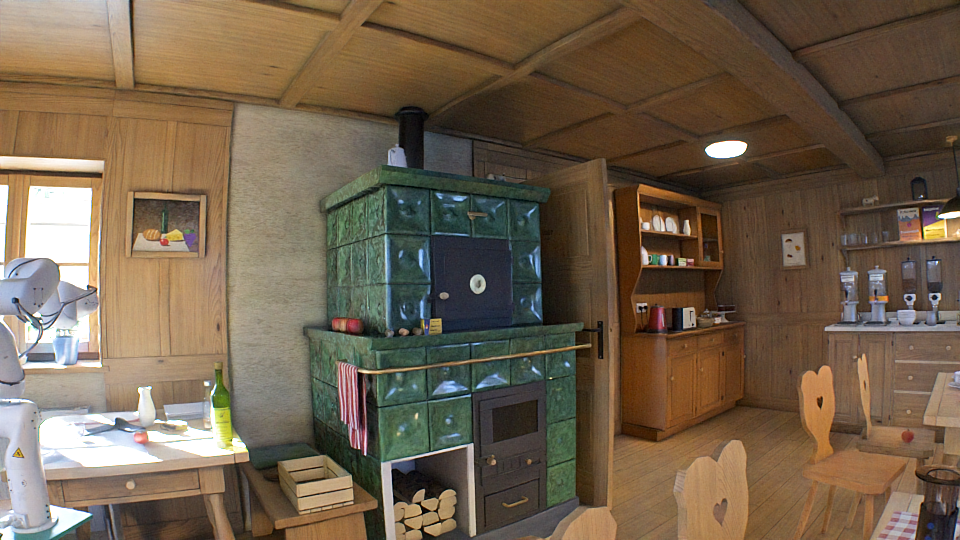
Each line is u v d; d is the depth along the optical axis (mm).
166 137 2145
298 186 2582
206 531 2134
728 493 1045
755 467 2929
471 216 2273
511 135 3312
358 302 2290
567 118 2976
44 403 1752
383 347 1833
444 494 2062
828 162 3748
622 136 3323
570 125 3108
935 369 2692
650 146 3548
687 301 4768
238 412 2322
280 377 2470
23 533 786
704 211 4662
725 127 3040
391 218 2042
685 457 3311
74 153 1874
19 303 811
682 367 3872
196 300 2222
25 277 892
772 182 4369
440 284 2142
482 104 2733
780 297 4324
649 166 4147
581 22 1826
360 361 1984
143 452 1333
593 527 793
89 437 1413
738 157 3658
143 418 1622
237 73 2107
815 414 1832
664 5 1417
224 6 1499
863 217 3643
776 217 4356
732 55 1723
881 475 1523
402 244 2070
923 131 2623
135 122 2053
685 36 1610
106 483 1230
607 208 2619
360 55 2065
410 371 1929
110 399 1933
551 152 3684
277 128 2517
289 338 2514
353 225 2325
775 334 4357
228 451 1431
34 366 1758
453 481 2148
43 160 1807
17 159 1729
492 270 2310
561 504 2359
